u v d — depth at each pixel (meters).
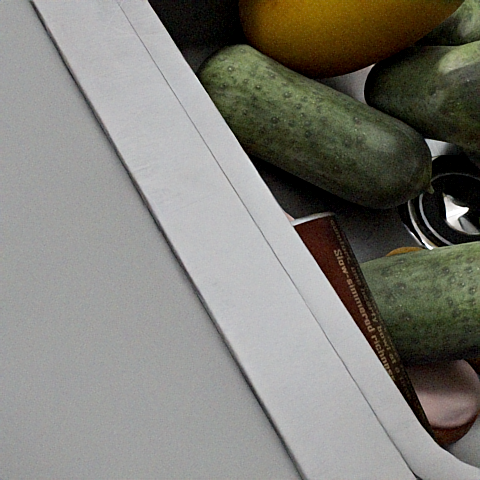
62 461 0.270
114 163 0.329
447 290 0.457
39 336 0.289
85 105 0.340
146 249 0.312
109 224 0.315
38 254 0.305
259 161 0.586
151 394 0.285
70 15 0.359
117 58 0.351
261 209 0.325
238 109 0.553
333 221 0.427
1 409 0.275
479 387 0.500
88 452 0.273
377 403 0.293
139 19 0.364
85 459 0.271
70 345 0.290
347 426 0.287
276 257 0.316
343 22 0.544
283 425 0.284
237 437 0.283
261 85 0.552
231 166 0.333
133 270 0.307
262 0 0.557
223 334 0.297
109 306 0.299
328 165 0.551
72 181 0.322
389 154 0.542
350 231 0.569
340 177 0.552
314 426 0.285
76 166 0.326
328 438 0.284
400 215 0.581
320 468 0.278
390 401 0.294
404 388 0.414
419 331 0.464
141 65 0.351
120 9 0.365
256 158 0.587
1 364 0.283
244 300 0.305
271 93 0.551
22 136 0.329
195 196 0.323
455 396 0.492
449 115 0.501
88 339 0.292
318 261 0.410
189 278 0.307
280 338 0.299
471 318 0.453
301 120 0.548
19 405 0.277
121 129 0.333
